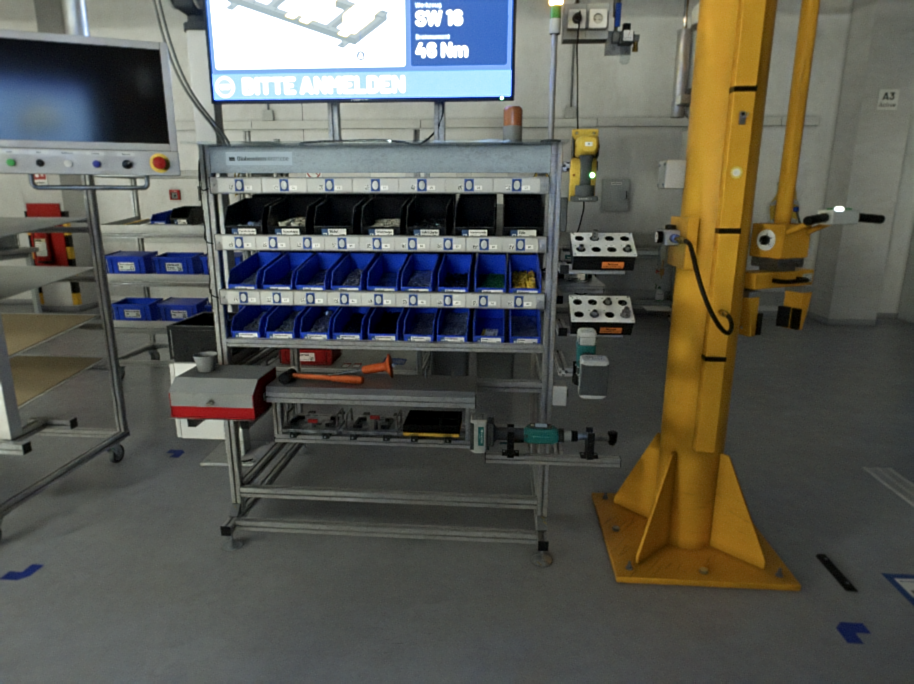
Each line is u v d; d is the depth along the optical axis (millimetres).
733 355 2199
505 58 2077
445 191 2058
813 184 6734
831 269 6596
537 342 2220
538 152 2028
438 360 4391
